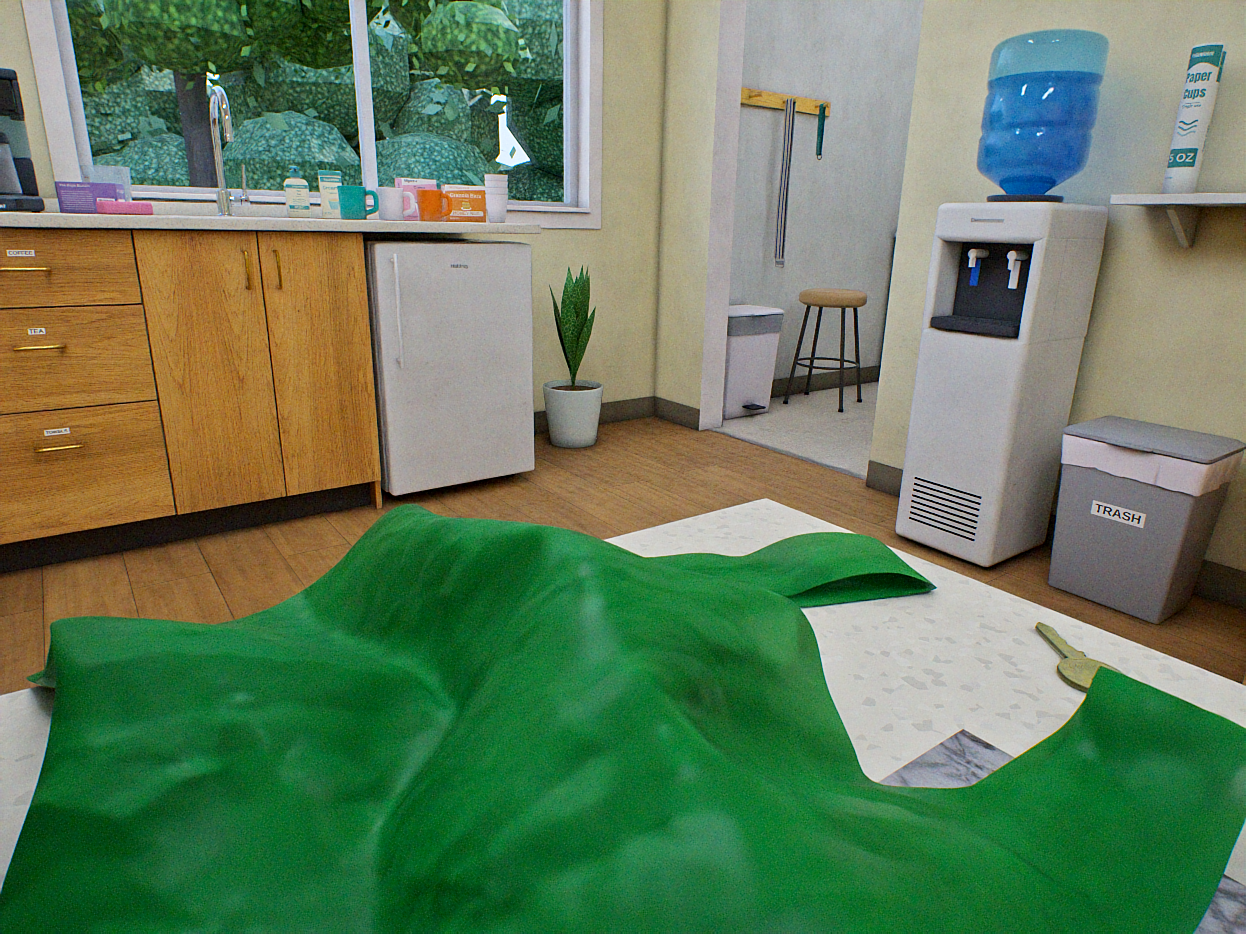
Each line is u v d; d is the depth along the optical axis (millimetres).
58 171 2264
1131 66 1987
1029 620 324
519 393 2705
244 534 2303
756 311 3710
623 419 3736
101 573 2033
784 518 431
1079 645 305
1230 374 1920
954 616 326
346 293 2283
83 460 2001
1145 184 2003
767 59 3712
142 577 2016
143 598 1906
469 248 2465
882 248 4569
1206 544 1921
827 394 4441
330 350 2297
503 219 2603
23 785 218
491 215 2589
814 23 3828
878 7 4058
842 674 281
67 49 2274
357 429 2405
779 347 4262
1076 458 1953
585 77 3204
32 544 2043
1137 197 1848
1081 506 1972
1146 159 1992
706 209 3321
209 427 2157
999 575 2144
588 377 3561
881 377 2743
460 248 2448
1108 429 1915
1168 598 1868
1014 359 1992
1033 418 2083
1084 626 320
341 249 2244
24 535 1967
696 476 2932
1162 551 1840
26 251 1829
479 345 2570
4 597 1895
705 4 3140
